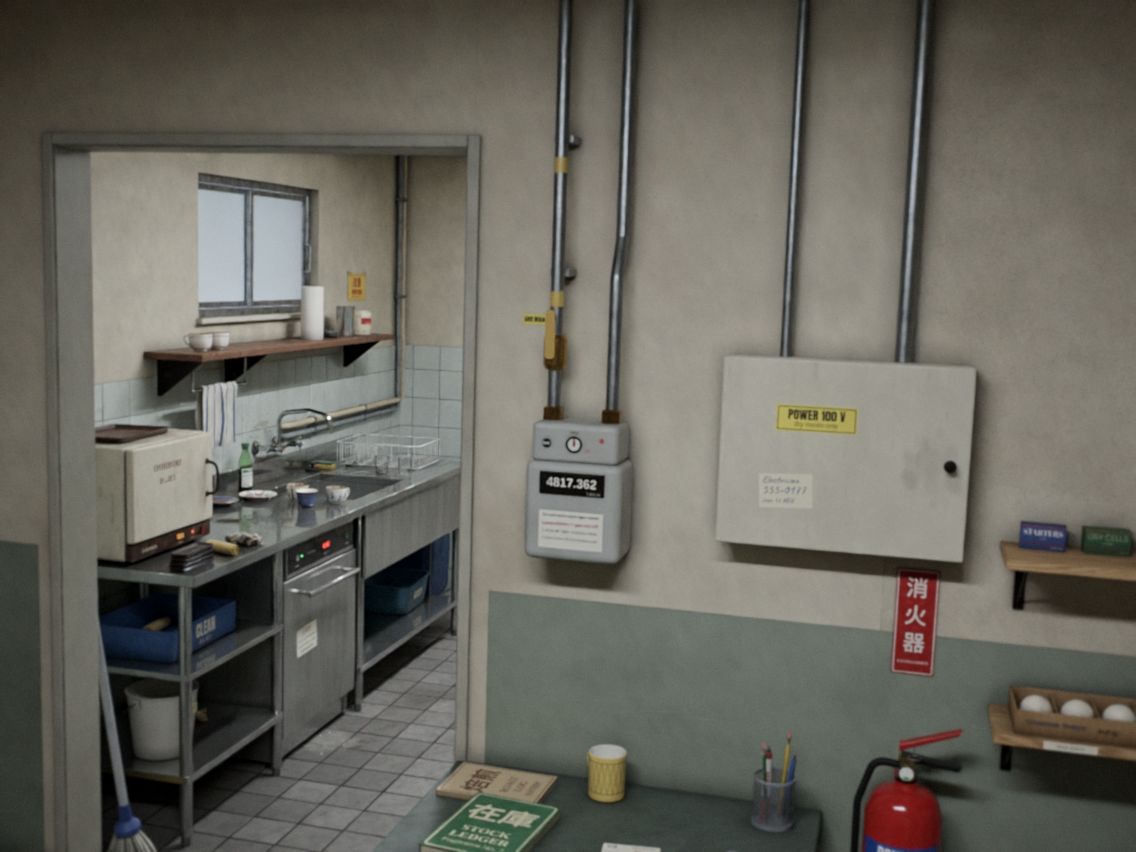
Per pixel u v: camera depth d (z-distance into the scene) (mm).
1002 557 2377
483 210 2566
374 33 2585
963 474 2285
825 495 2354
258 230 5256
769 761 2430
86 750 3056
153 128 2741
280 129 2663
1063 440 2325
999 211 2309
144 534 3795
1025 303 2316
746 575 2509
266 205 5307
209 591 4391
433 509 5576
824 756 2508
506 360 2590
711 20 2406
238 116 2685
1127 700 2324
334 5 2600
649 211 2478
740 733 2548
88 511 3004
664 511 2538
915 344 2375
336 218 5831
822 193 2388
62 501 2908
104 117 2769
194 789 4215
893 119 2340
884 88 2338
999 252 2317
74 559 2964
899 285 2339
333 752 4575
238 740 4068
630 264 2500
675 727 2582
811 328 2422
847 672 2477
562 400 2568
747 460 2385
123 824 3374
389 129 2599
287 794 4200
